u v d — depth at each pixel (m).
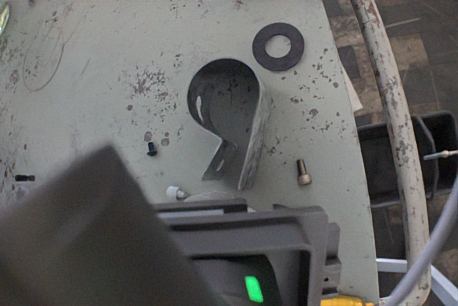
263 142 0.216
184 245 0.113
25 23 0.335
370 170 1.018
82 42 0.288
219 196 0.204
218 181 0.228
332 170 0.202
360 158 0.197
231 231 0.121
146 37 0.259
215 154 0.188
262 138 0.210
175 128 0.243
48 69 0.304
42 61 0.310
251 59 0.226
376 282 0.186
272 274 0.118
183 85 0.243
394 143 0.211
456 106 0.923
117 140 0.261
